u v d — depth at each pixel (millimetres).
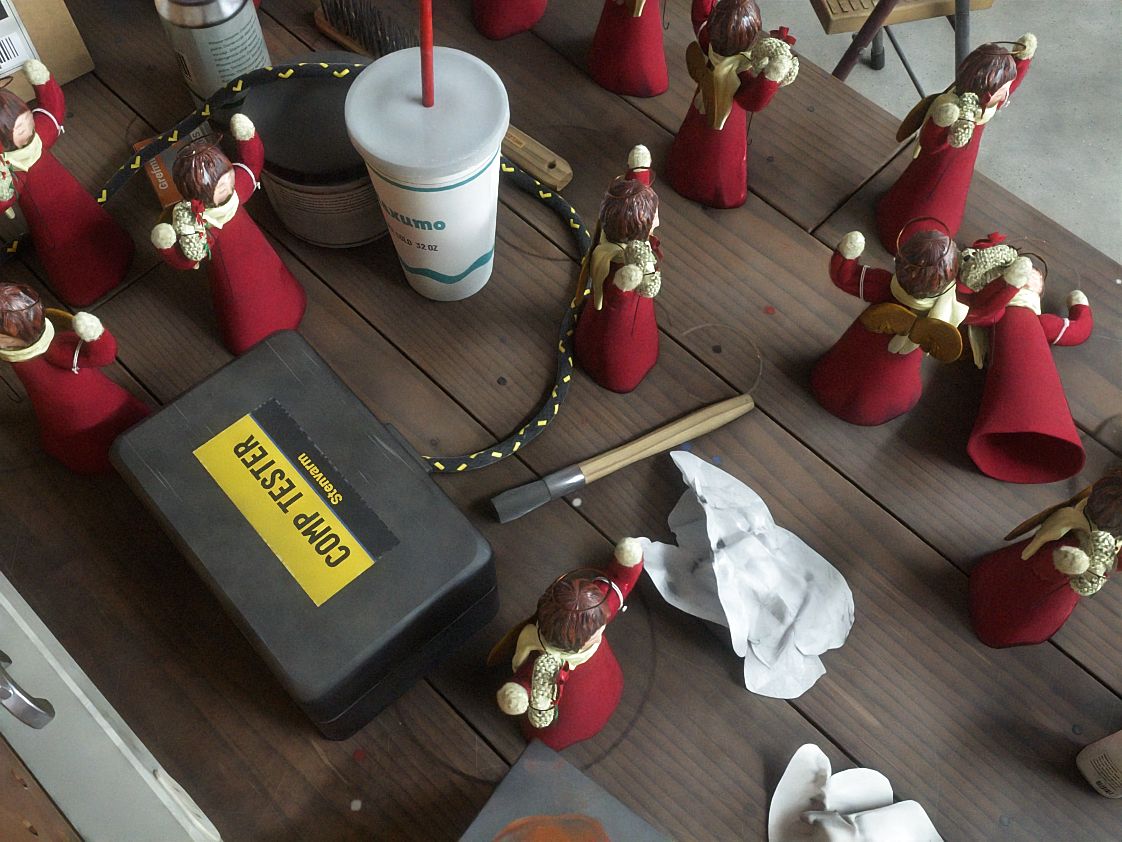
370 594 565
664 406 735
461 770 621
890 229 791
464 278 749
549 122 853
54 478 702
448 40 894
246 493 590
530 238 800
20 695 301
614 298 619
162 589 668
